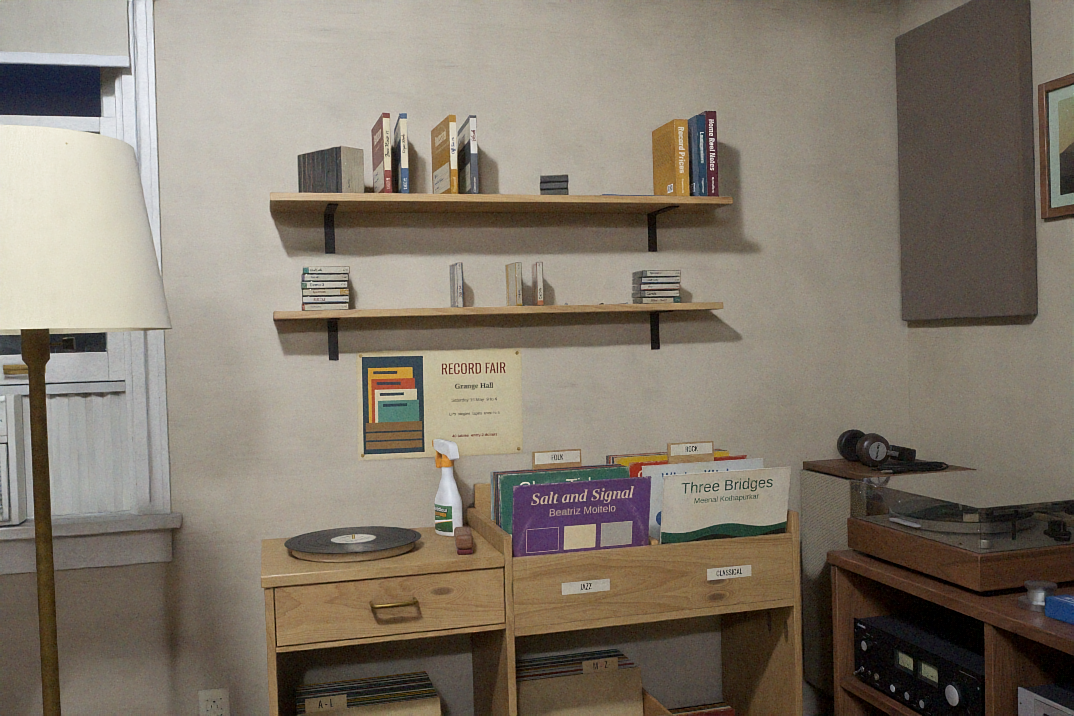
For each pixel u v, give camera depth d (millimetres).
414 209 2435
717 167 2524
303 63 2422
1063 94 2268
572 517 2181
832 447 2816
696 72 2693
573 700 2385
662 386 2678
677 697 2702
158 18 2333
